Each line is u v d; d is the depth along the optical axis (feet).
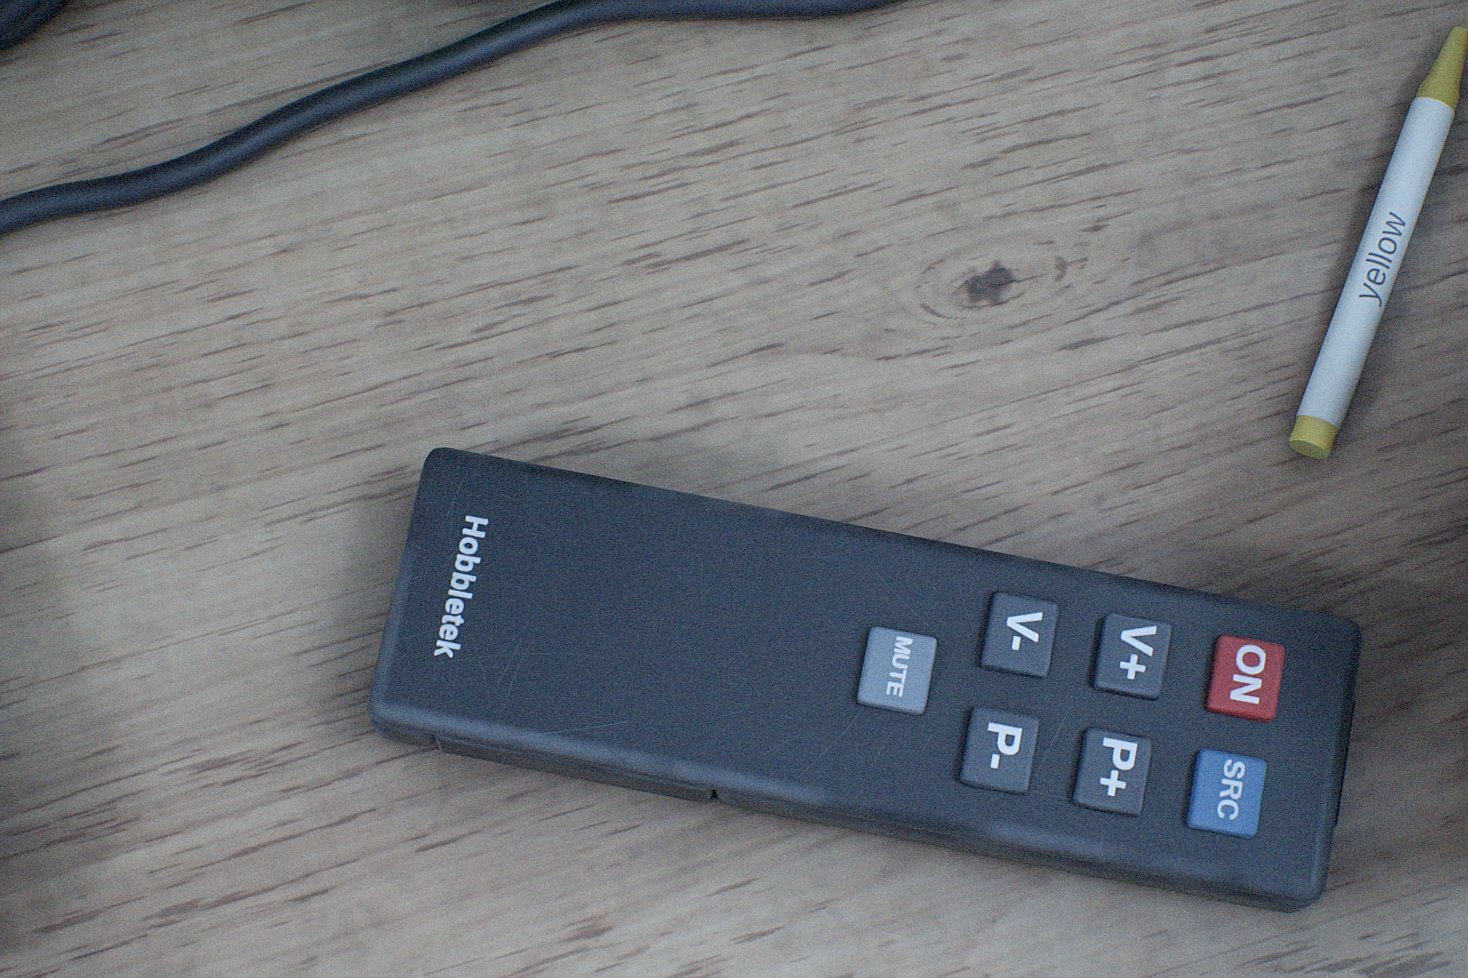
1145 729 1.759
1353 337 1.867
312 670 1.837
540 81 1.946
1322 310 1.902
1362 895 1.798
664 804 1.814
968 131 1.936
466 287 1.906
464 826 1.810
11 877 1.801
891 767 1.752
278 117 1.916
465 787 1.816
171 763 1.820
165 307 1.903
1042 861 1.775
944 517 1.864
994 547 1.859
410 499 1.867
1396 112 1.940
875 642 1.763
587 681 1.765
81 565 1.855
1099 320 1.900
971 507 1.866
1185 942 1.790
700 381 1.889
